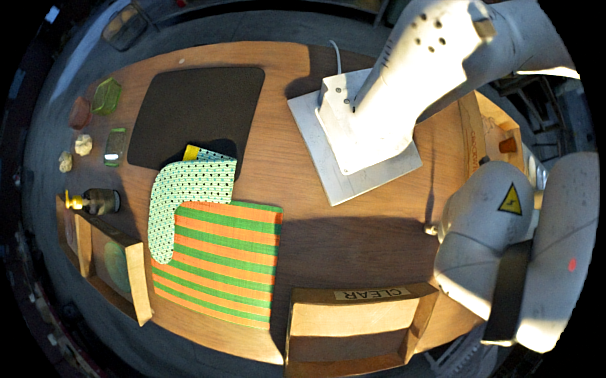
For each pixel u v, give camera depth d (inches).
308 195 12.47
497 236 2.72
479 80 2.42
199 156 12.23
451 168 12.50
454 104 12.73
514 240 2.31
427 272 12.17
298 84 12.78
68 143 43.11
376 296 10.58
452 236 4.16
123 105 12.91
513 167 2.74
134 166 12.62
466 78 2.57
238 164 12.40
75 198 7.07
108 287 11.64
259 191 12.49
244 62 12.90
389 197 12.44
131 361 38.22
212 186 11.98
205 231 12.32
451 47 2.15
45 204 41.97
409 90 4.44
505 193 2.72
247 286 12.16
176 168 12.14
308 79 12.79
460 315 11.84
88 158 12.74
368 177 11.88
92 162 12.71
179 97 12.66
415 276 12.17
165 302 12.14
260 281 12.17
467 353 22.33
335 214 12.41
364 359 11.48
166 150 12.48
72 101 44.40
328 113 9.87
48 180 42.62
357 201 12.44
